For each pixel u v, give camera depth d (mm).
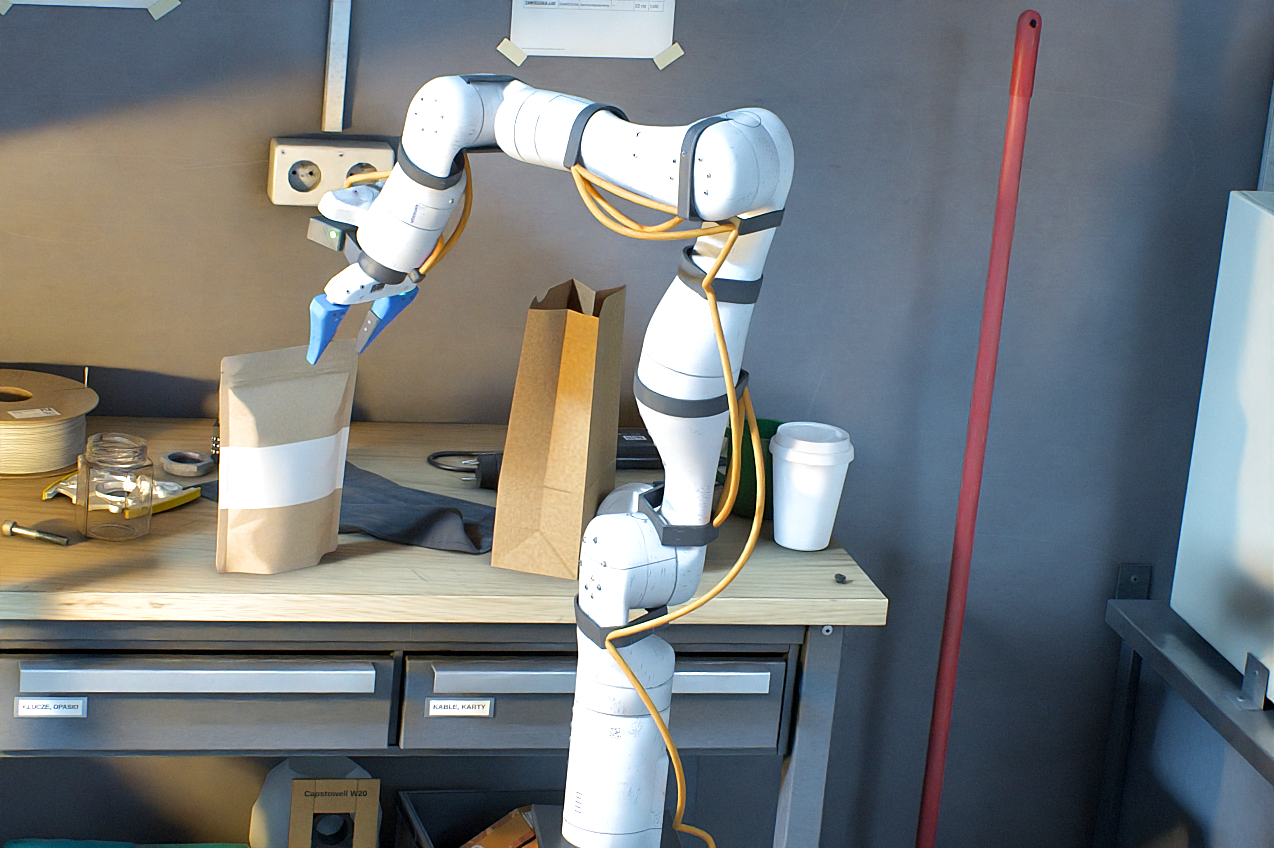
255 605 3438
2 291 3897
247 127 3906
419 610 3480
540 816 3386
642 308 4080
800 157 4069
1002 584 4298
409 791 4035
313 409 3490
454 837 4060
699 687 3592
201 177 3911
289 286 3973
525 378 3523
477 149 3284
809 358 4148
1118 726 4247
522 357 3515
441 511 3654
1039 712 4364
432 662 3541
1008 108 4111
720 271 3133
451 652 3794
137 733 3492
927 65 4071
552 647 3587
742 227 3067
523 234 4019
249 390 3438
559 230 4027
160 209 3911
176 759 4114
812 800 3692
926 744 4340
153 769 4111
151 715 3489
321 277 3978
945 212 4132
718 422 3181
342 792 3902
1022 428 4240
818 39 4031
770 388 4148
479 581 3531
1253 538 3991
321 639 3516
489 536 3666
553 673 3549
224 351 3978
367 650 3704
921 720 4328
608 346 3596
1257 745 3850
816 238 4104
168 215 3915
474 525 3697
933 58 4070
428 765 4192
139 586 3422
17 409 3730
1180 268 4225
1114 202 4179
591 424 3532
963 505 4097
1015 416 4233
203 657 3489
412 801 4031
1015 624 4319
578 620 3288
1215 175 4199
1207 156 4189
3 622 3433
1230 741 3919
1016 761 4377
